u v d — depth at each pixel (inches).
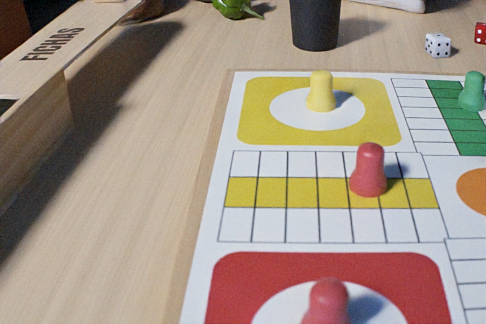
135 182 14.12
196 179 13.31
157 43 22.55
